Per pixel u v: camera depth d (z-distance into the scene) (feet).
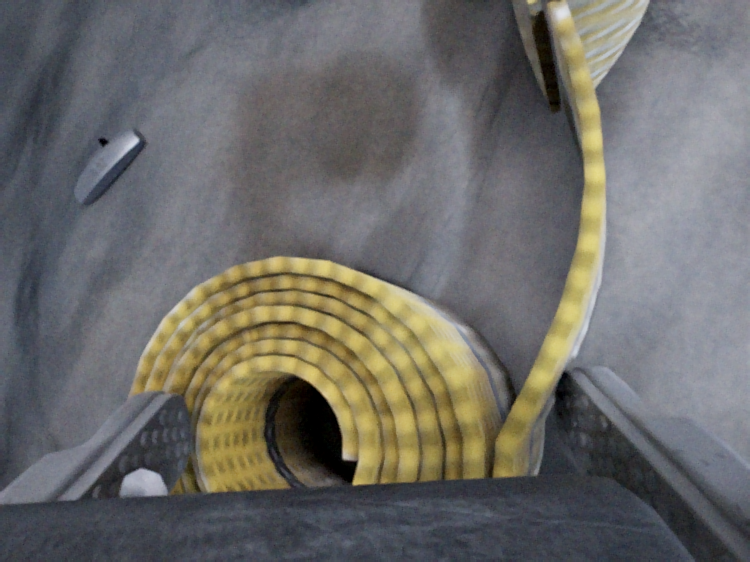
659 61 0.455
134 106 0.781
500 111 0.515
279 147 0.639
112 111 0.804
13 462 0.783
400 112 0.567
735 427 0.392
